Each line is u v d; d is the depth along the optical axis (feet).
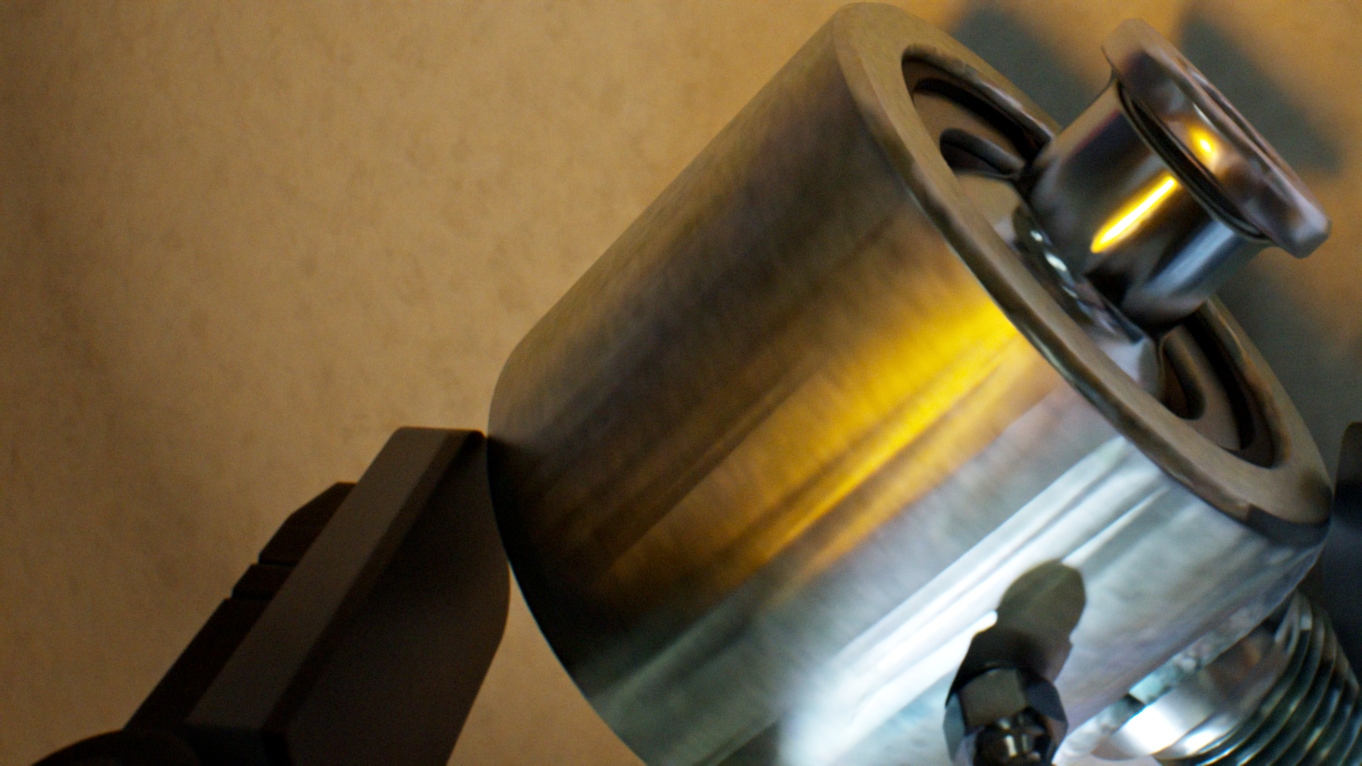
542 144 0.527
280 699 0.208
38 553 0.618
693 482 0.268
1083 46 0.460
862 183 0.270
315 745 0.211
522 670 0.512
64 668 0.606
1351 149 0.427
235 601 0.250
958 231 0.258
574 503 0.282
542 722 0.507
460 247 0.537
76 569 0.607
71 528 0.610
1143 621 0.266
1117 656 0.271
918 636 0.256
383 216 0.552
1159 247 0.312
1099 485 0.247
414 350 0.541
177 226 0.596
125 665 0.591
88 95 0.626
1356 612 0.312
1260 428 0.343
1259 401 0.365
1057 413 0.246
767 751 0.265
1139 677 0.288
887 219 0.263
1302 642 0.331
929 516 0.252
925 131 0.294
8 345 0.636
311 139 0.570
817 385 0.260
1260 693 0.318
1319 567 0.417
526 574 0.283
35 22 0.646
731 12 0.504
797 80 0.311
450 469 0.293
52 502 0.616
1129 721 0.302
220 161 0.589
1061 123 0.460
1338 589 0.327
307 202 0.568
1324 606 0.415
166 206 0.599
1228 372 0.375
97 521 0.603
